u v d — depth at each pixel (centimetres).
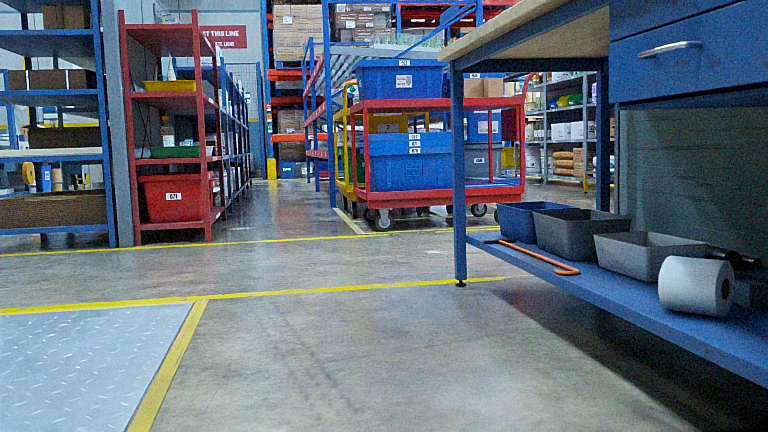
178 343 192.7
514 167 986.1
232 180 696.3
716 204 208.9
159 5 545.5
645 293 150.1
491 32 191.0
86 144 416.1
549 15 161.9
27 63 465.9
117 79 387.1
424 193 429.2
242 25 1461.2
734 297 138.6
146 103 447.2
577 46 225.0
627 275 169.0
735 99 106.6
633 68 123.0
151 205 415.1
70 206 399.6
